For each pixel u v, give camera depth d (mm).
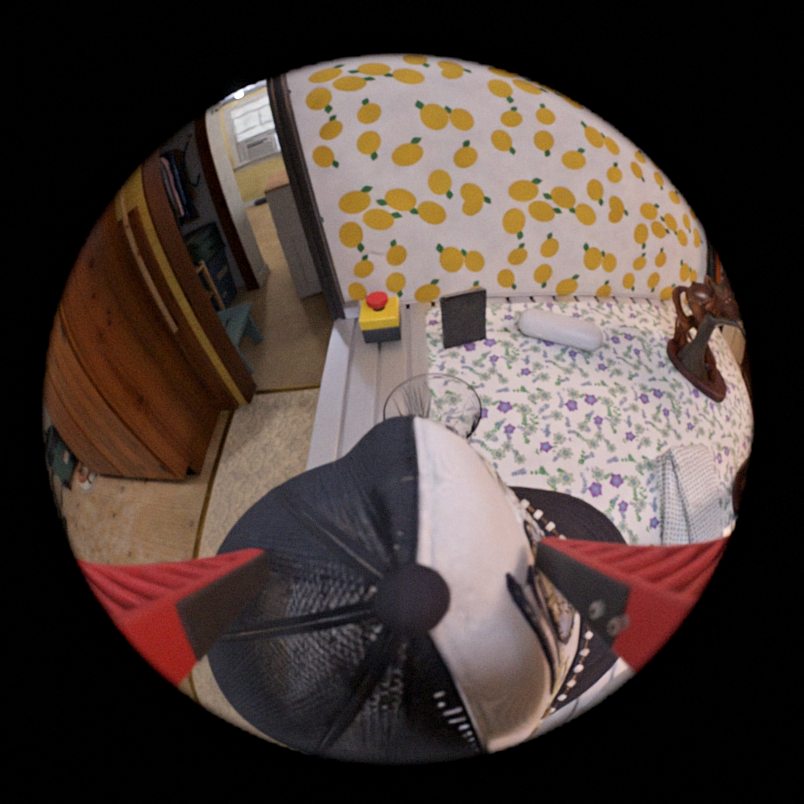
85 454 1272
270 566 97
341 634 70
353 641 67
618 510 410
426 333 675
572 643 110
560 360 588
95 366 856
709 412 461
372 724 56
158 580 55
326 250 616
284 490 126
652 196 456
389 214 585
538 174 496
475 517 77
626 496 419
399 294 725
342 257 655
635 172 424
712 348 550
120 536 1304
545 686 55
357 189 544
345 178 525
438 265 669
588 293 691
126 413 1034
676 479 391
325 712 61
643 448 457
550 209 550
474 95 378
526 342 626
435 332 673
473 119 423
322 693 63
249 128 3173
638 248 576
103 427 1057
